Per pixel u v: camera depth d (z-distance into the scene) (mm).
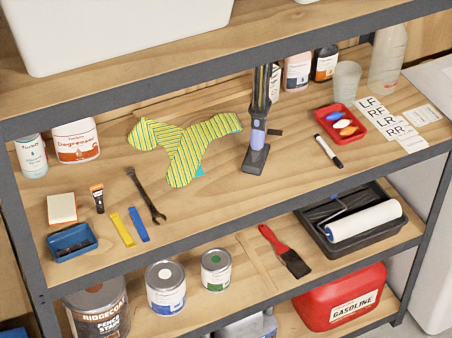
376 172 1810
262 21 1389
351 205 2189
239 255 2097
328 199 2247
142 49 1320
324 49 1936
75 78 1264
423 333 2515
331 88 2002
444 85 2125
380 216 2079
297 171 1778
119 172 1772
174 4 1270
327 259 2089
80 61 1276
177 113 1905
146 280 1891
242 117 1916
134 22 1259
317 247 2119
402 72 2167
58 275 1556
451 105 2063
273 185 1745
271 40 1347
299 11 1414
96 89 1244
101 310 1742
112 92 1253
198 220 1666
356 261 2086
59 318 1945
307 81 1980
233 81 1994
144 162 1796
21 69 1281
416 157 1848
